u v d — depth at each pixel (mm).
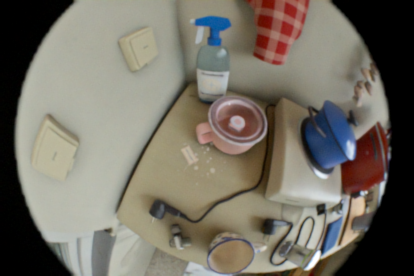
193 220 220
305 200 165
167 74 307
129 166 277
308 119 238
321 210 143
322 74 170
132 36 124
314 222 168
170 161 285
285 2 58
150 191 250
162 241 191
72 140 95
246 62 281
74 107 96
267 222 188
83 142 129
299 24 90
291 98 307
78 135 116
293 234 173
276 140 265
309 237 149
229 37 231
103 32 78
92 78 110
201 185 257
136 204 232
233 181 259
